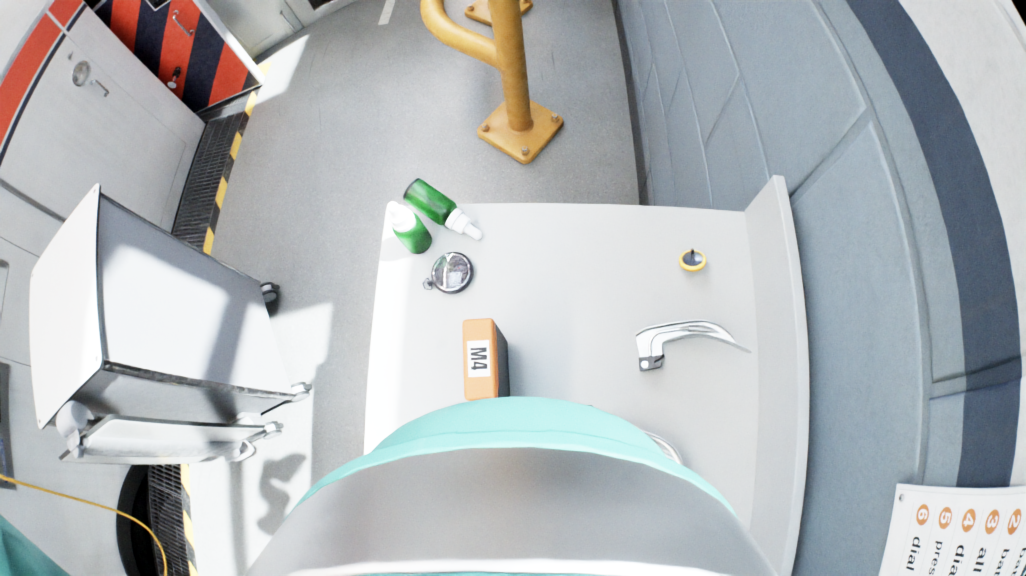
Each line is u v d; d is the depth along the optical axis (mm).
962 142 138
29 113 676
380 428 500
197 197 1692
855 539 242
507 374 478
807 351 369
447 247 543
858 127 273
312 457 1357
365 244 1513
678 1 741
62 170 946
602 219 530
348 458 1345
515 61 1157
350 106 1679
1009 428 92
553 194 1477
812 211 378
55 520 774
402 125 1618
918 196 203
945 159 162
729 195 627
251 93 1805
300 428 1385
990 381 123
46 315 621
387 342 524
